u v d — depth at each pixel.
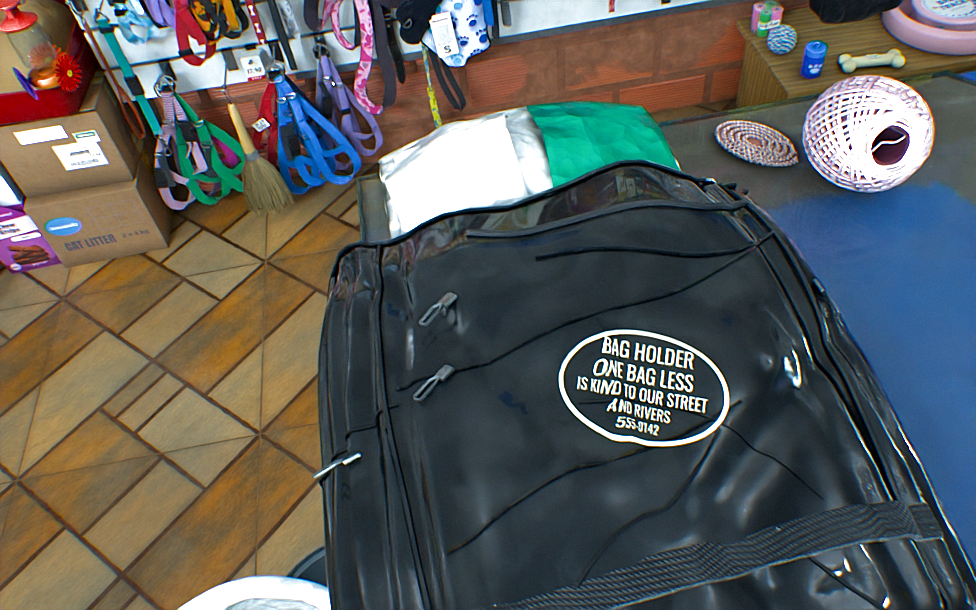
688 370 0.466
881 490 0.451
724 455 0.448
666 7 1.971
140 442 1.699
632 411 0.458
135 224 2.009
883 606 0.425
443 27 1.817
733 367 0.467
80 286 2.023
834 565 0.434
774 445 0.454
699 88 2.219
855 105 0.631
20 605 1.488
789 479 0.447
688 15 2.045
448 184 0.595
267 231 2.091
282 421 1.700
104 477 1.651
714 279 0.510
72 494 1.632
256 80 1.982
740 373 0.465
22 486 1.656
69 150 1.859
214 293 1.964
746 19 2.056
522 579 0.428
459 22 1.829
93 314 1.955
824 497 0.446
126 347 1.876
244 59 1.841
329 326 0.541
